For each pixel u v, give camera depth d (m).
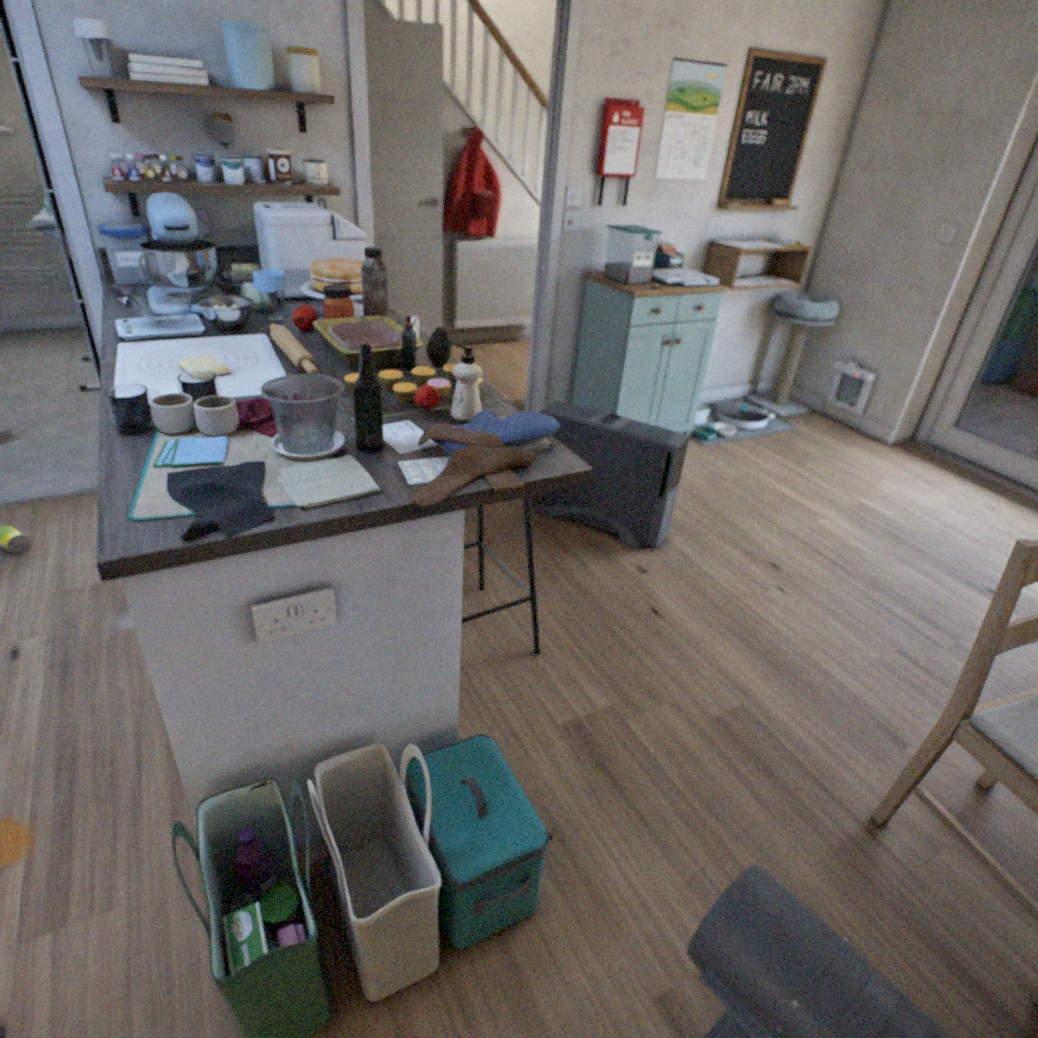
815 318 3.907
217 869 1.427
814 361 4.300
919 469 3.681
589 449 2.764
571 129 3.059
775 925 1.045
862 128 3.733
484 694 2.062
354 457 1.384
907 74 3.469
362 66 2.556
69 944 1.394
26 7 2.075
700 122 3.334
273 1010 1.174
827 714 2.083
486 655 2.210
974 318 3.605
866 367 3.987
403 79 3.944
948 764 1.946
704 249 3.738
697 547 2.857
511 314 5.056
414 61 3.918
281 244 2.290
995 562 2.908
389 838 1.604
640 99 3.138
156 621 1.138
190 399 1.413
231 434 1.433
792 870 1.636
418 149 4.162
